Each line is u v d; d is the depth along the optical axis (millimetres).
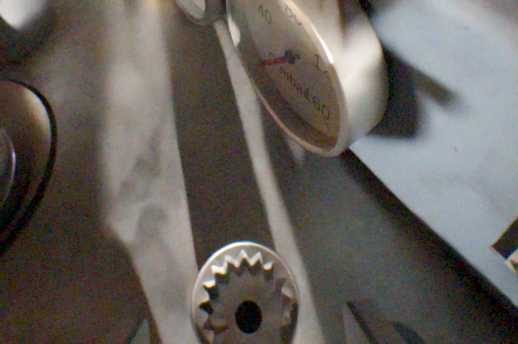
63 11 281
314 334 139
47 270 162
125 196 182
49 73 240
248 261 123
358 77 119
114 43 253
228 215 171
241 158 189
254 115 204
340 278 150
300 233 163
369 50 120
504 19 92
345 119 122
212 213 172
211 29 252
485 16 94
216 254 122
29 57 252
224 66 230
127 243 167
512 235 112
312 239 161
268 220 168
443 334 136
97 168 193
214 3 189
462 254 135
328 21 118
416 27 111
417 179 139
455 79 106
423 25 108
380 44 127
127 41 253
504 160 103
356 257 155
